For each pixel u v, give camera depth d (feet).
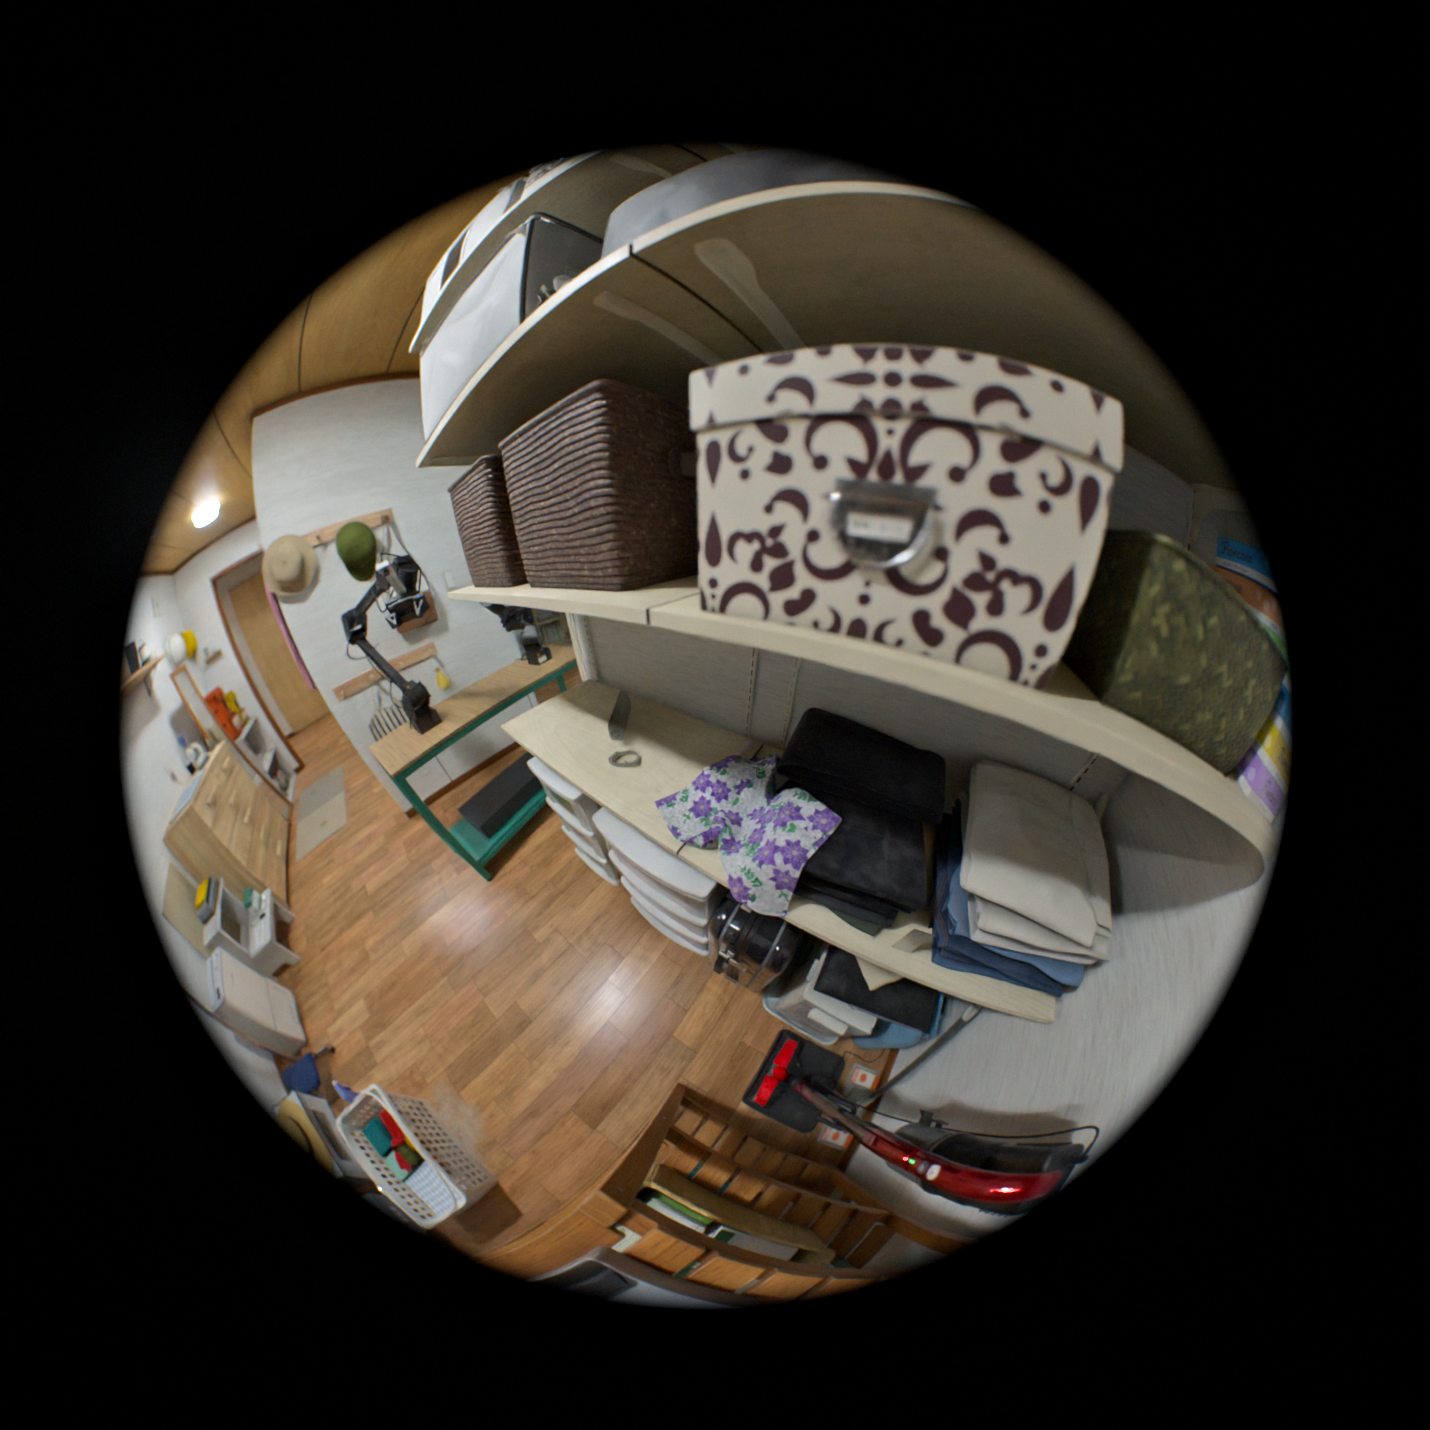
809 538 0.614
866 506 0.511
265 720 4.278
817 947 2.544
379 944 2.718
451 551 4.100
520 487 1.182
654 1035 2.493
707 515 0.710
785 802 1.713
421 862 4.012
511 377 0.813
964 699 0.543
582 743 2.772
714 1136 1.424
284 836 3.402
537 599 1.294
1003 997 0.898
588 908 3.736
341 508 2.304
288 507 1.567
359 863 3.717
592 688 3.697
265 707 4.280
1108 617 0.404
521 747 6.696
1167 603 0.218
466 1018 2.307
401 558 1.845
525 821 4.494
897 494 0.465
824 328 0.610
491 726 5.953
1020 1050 0.808
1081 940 0.614
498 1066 1.946
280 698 6.317
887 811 1.577
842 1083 1.938
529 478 1.112
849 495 0.502
